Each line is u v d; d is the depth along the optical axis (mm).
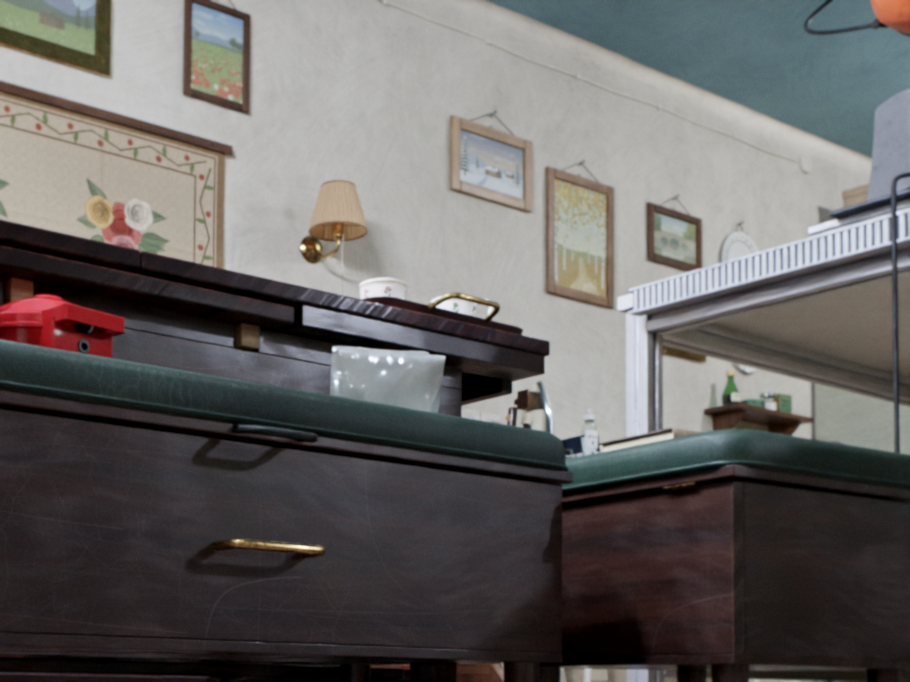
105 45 3601
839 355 2726
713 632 1393
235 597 1191
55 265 1354
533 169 4532
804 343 2637
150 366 1145
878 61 4764
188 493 1168
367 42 4141
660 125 4916
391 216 4169
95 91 3598
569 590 1574
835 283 2103
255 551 1205
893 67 4807
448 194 4308
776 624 1404
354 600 1267
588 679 3967
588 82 4699
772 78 4905
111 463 1126
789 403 5164
